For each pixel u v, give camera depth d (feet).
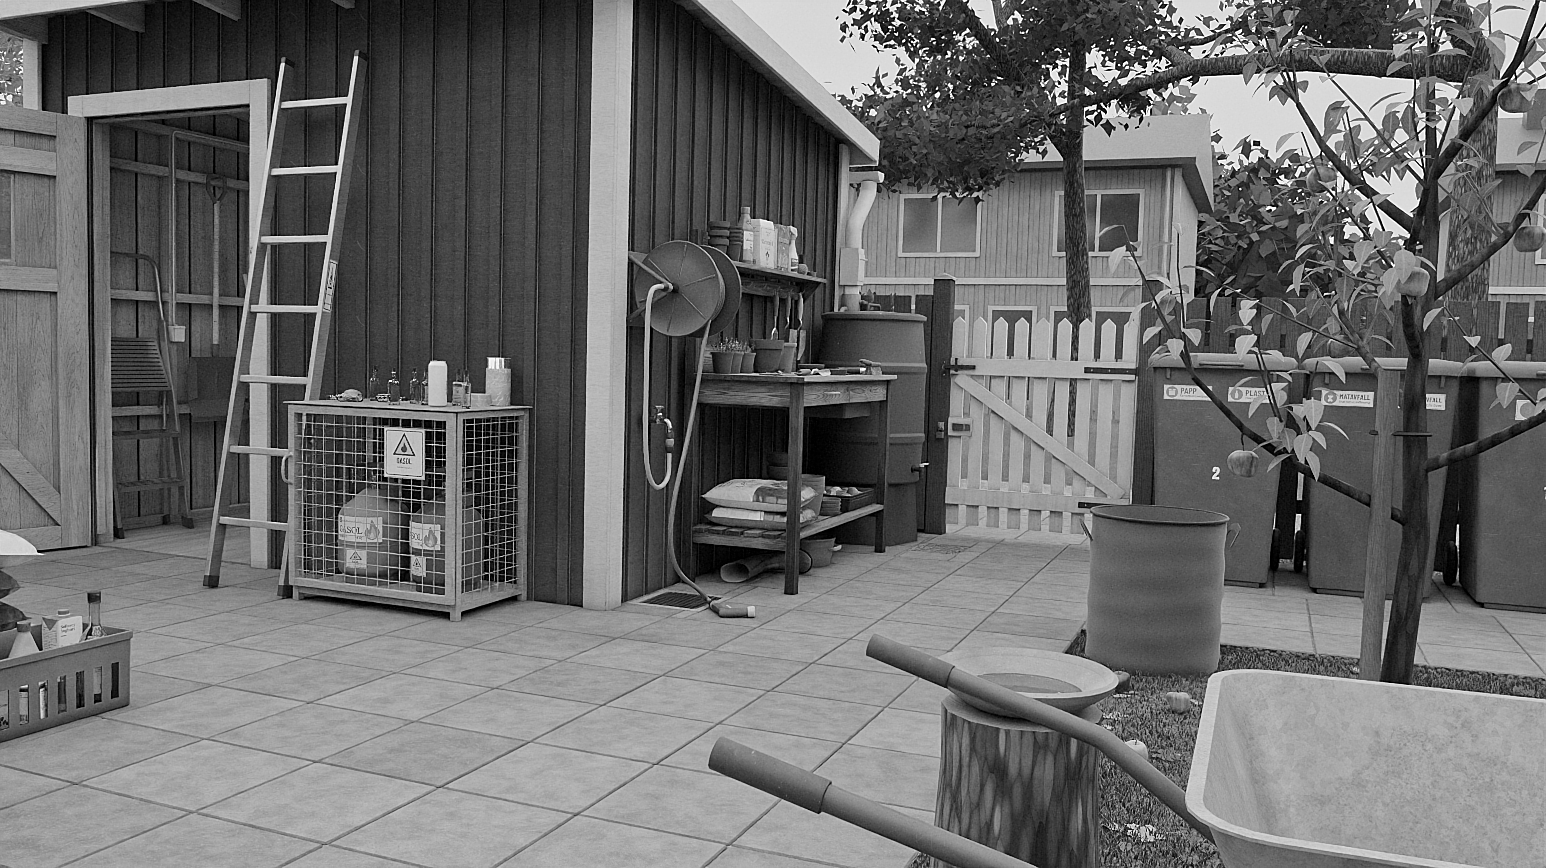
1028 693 6.343
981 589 16.746
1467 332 18.448
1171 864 7.896
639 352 15.451
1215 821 3.584
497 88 14.957
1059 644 13.600
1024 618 14.930
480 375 15.383
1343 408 16.659
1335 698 5.227
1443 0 8.659
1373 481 8.855
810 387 16.137
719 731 10.142
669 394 16.180
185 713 10.180
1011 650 7.323
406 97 15.579
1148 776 5.323
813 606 15.309
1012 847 6.467
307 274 16.371
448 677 11.547
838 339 20.258
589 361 14.589
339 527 14.892
